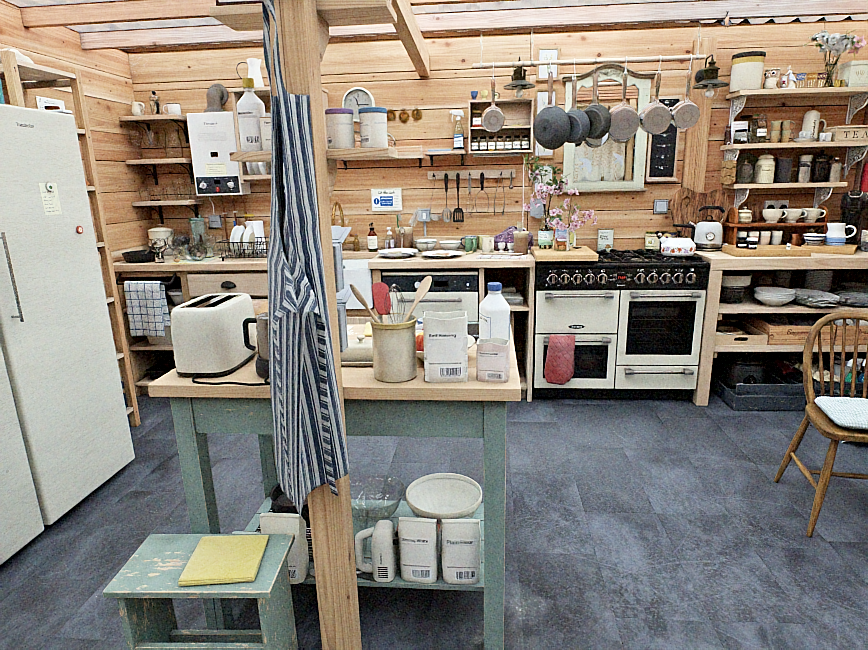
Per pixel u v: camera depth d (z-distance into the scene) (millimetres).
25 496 2185
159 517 2431
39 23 2935
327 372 1269
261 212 4033
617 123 3228
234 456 2965
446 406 1489
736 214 3598
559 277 3346
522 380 3695
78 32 3353
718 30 3480
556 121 3214
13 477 2130
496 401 1464
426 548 1678
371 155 1281
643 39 3529
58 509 2356
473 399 1432
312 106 1182
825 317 2384
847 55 3452
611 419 3307
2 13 2818
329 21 1299
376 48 3681
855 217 3503
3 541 2083
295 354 1154
